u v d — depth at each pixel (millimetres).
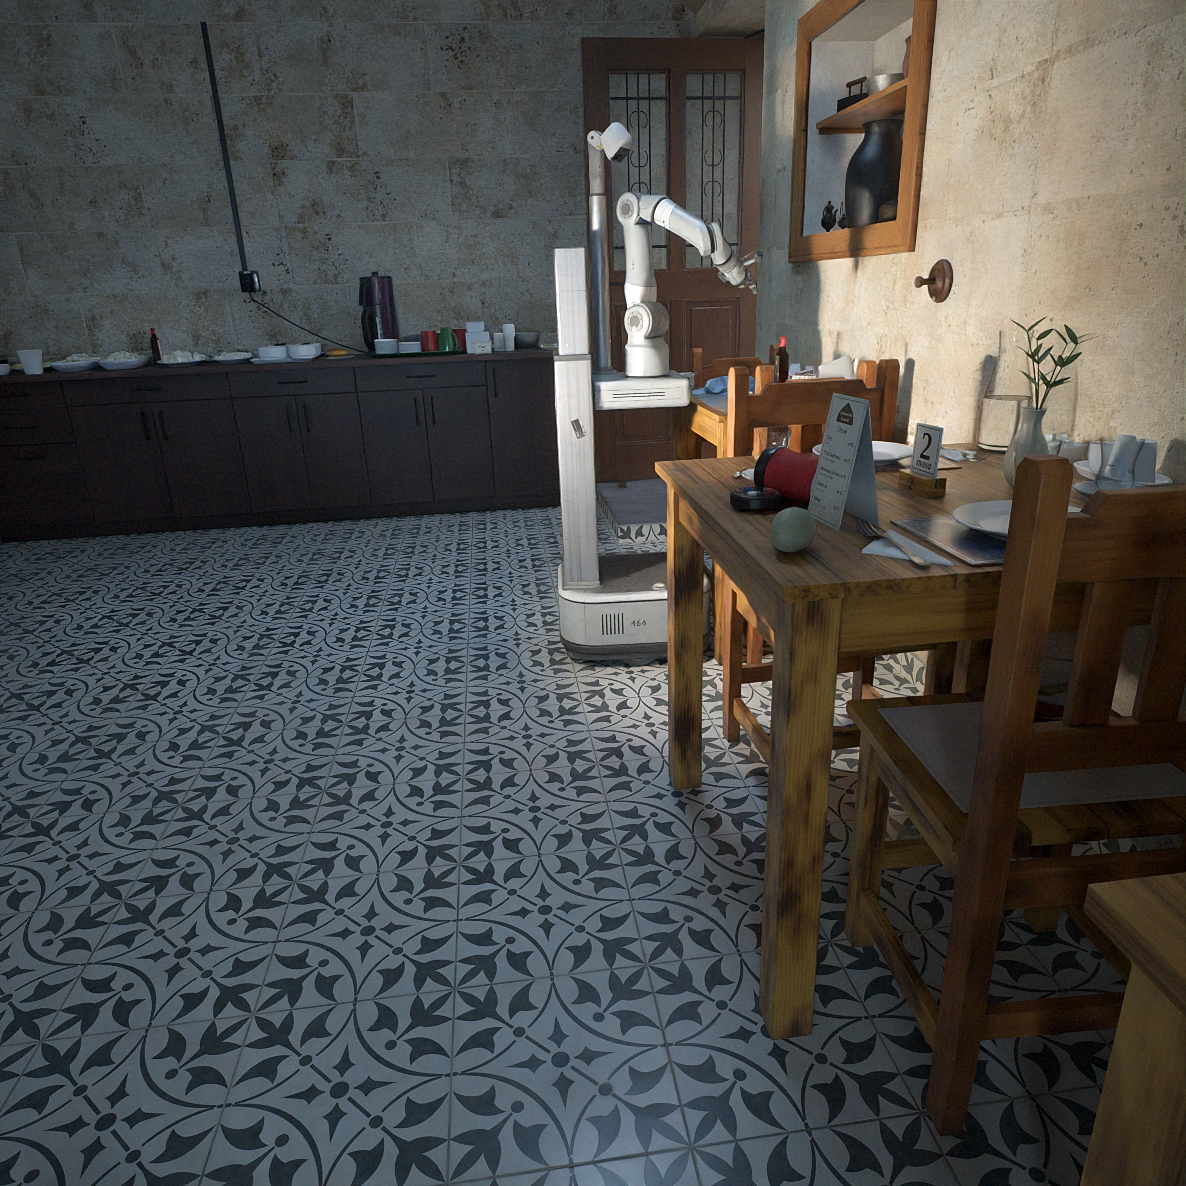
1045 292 1720
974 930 1006
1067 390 1677
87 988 1438
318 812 1905
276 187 4133
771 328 3376
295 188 4145
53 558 3923
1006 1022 1086
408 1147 1149
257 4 3874
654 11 4084
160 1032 1345
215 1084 1252
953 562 1070
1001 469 1565
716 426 2416
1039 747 940
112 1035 1343
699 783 1936
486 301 4437
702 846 1740
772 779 1177
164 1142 1168
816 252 2815
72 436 4025
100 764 2140
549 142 4221
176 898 1647
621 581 2585
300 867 1723
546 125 4193
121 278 4183
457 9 3979
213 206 4128
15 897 1667
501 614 3032
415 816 1877
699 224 2185
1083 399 1634
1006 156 1811
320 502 4281
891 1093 1198
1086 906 505
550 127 4198
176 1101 1228
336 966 1464
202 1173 1125
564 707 2340
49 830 1877
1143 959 461
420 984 1419
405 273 4342
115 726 2331
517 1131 1165
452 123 4136
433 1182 1102
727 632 2043
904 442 2359
